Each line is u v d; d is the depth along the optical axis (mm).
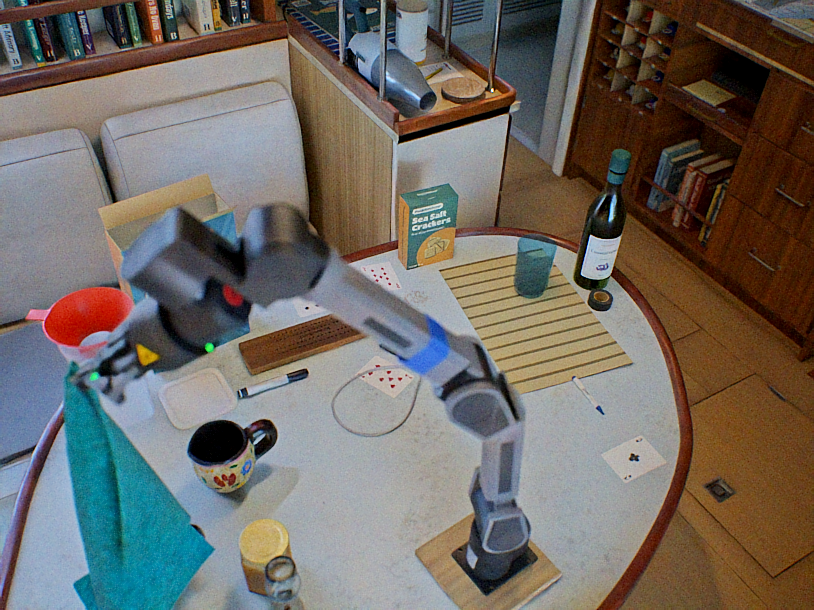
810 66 2118
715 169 2623
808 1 2298
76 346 1183
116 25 1822
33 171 1699
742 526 2031
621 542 1185
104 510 926
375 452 1291
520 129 3454
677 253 2852
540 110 3584
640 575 1139
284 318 1515
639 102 2757
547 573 1130
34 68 1710
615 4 2714
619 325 1532
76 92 1777
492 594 1104
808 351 2443
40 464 1242
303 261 660
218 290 697
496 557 1072
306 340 1449
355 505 1216
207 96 1896
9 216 1708
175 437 1300
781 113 2221
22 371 1730
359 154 1815
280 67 2000
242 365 1422
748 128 2365
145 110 1837
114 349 754
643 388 1414
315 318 1493
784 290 2411
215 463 1147
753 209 2421
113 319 1234
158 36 1860
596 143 2938
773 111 2241
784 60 2179
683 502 2078
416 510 1214
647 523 1210
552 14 4102
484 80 1807
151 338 714
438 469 1271
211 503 1211
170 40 1874
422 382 1406
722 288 2718
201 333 707
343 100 1794
